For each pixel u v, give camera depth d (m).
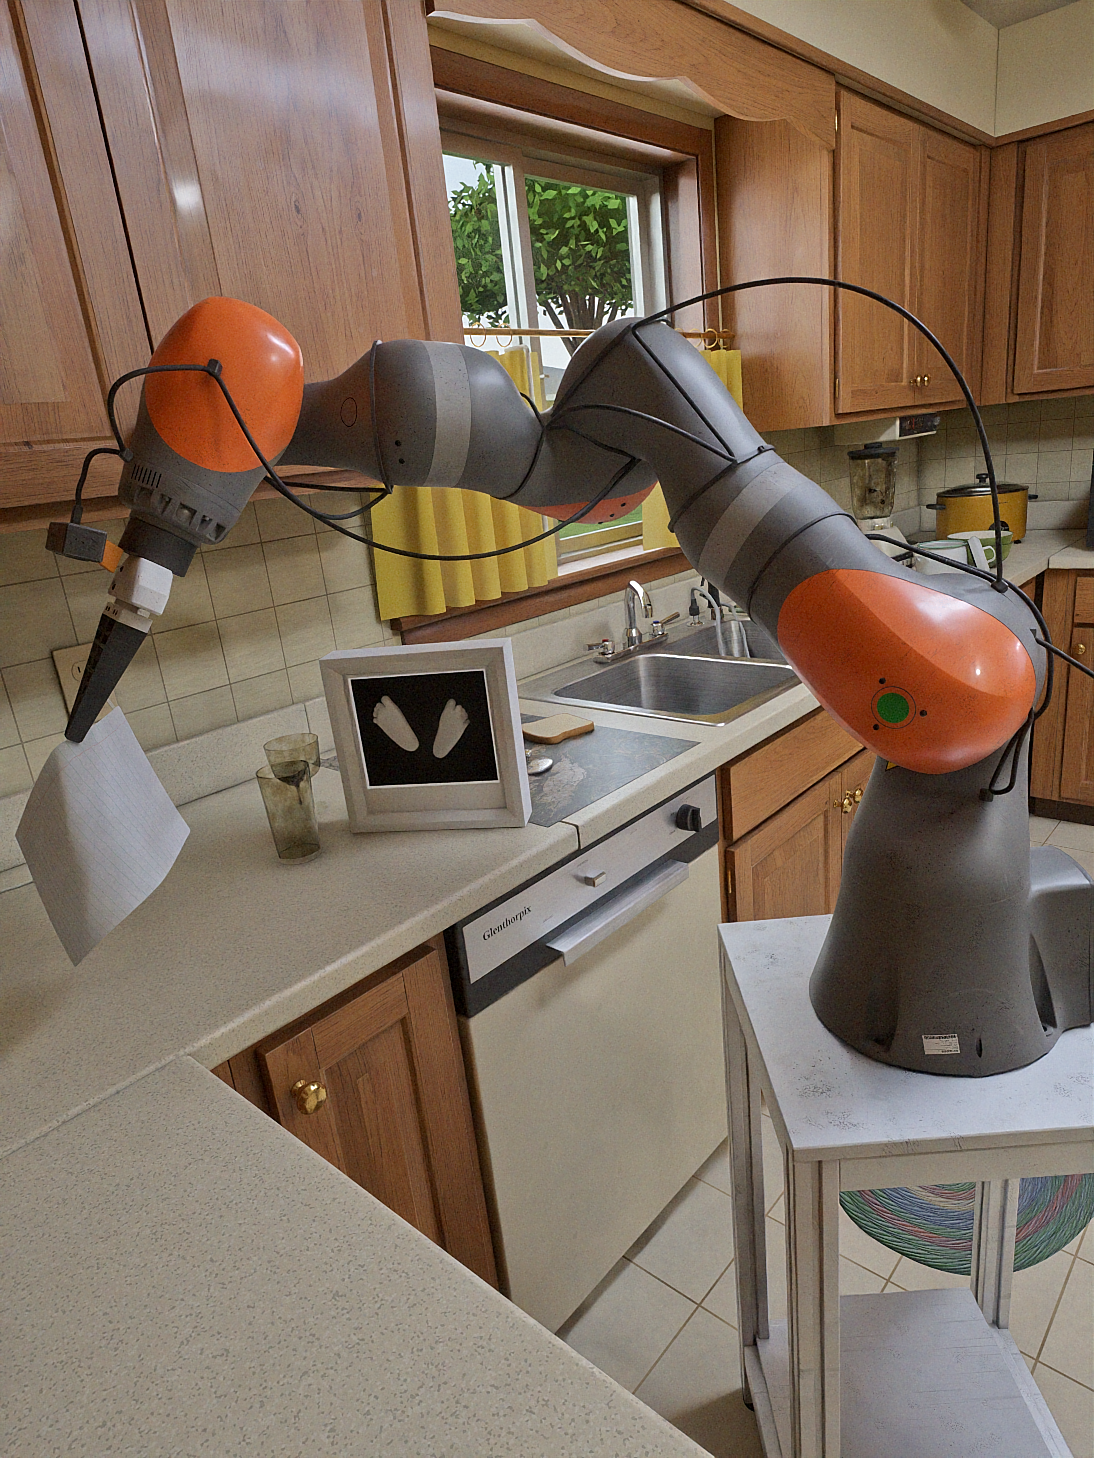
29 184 0.915
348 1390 0.503
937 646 0.727
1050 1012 0.870
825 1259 0.811
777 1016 0.946
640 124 2.052
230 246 1.073
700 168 2.247
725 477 0.850
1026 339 2.899
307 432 0.897
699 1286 1.551
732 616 2.391
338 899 1.074
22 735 1.266
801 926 1.107
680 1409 1.360
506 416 0.862
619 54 1.524
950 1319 1.191
